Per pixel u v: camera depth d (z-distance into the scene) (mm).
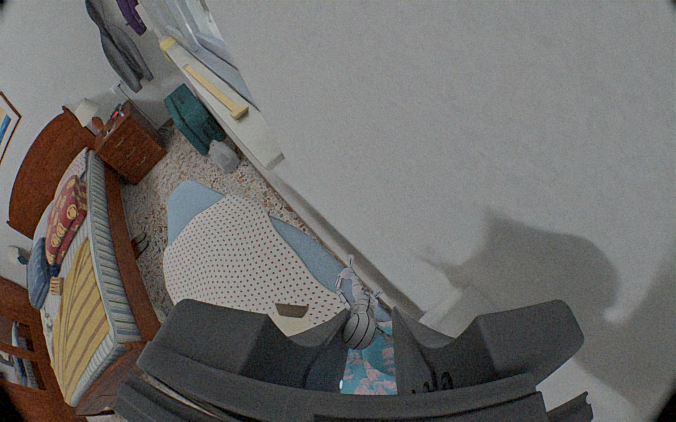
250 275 426
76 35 754
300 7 82
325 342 71
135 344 695
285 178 585
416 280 269
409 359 72
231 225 478
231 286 420
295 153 294
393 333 119
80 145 1316
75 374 518
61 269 868
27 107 630
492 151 66
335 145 171
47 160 1031
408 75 72
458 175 89
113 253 1051
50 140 992
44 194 1103
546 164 51
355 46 80
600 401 54
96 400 558
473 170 79
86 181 1184
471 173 81
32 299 630
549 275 73
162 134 2052
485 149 68
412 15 53
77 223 955
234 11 126
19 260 808
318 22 83
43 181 1055
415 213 146
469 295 144
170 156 1870
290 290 406
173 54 681
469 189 88
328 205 372
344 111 125
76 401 431
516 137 55
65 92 956
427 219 138
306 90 141
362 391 303
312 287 403
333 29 81
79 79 1021
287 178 551
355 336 94
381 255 326
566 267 62
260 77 189
